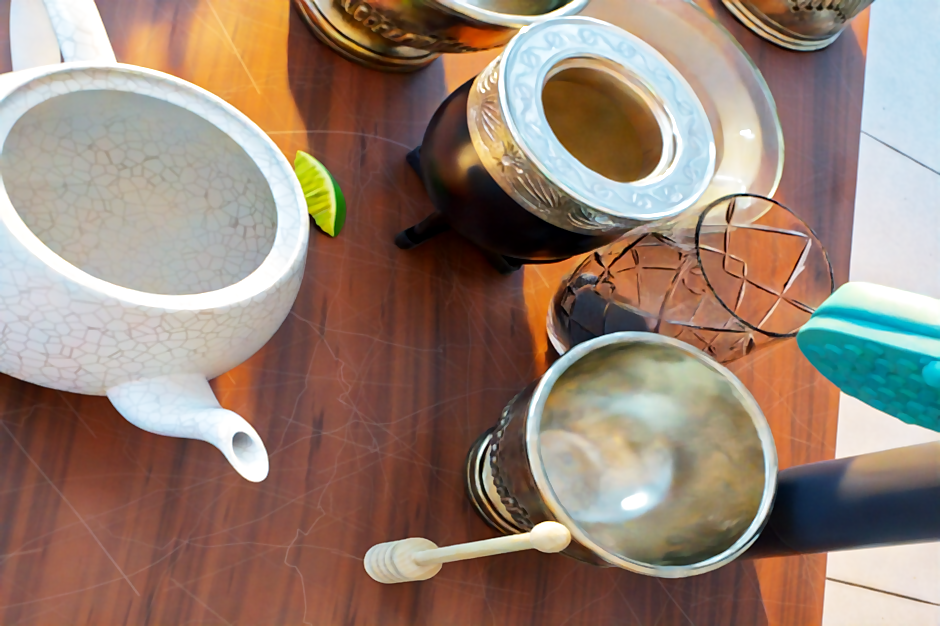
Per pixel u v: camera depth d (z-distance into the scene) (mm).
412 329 450
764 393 558
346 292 437
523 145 361
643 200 388
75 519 366
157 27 412
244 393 406
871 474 417
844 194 622
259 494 402
